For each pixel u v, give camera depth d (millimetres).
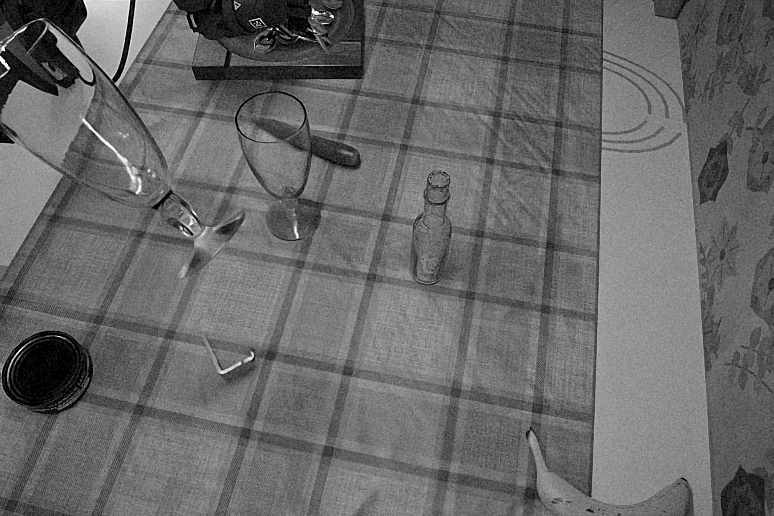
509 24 959
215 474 598
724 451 586
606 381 655
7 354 660
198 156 810
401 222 758
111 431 618
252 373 653
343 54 877
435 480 598
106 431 618
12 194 775
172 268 720
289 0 810
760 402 538
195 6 701
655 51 934
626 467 607
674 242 749
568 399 643
